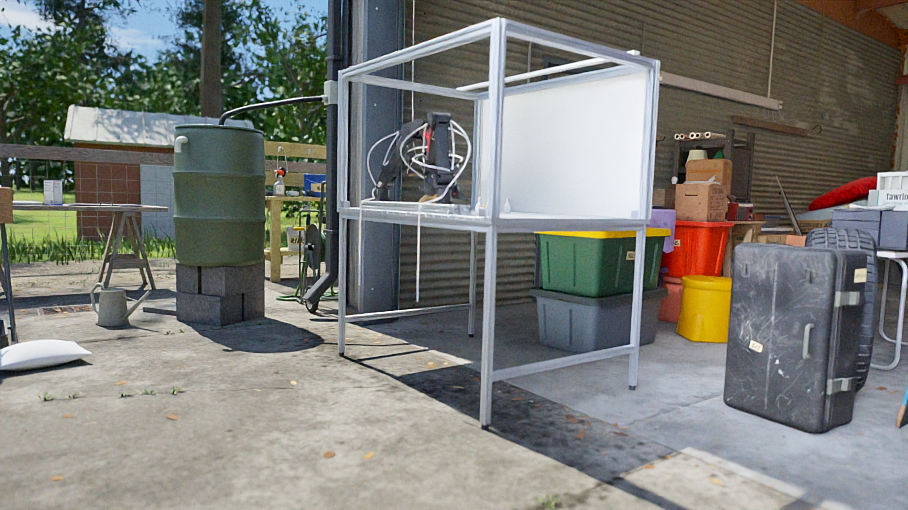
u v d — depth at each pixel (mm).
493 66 2164
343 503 1715
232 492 1759
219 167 3804
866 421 2508
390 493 1781
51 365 2911
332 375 2924
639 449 2153
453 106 4505
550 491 1822
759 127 7117
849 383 2340
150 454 1994
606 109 2942
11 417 2276
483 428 2291
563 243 3469
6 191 3362
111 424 2237
